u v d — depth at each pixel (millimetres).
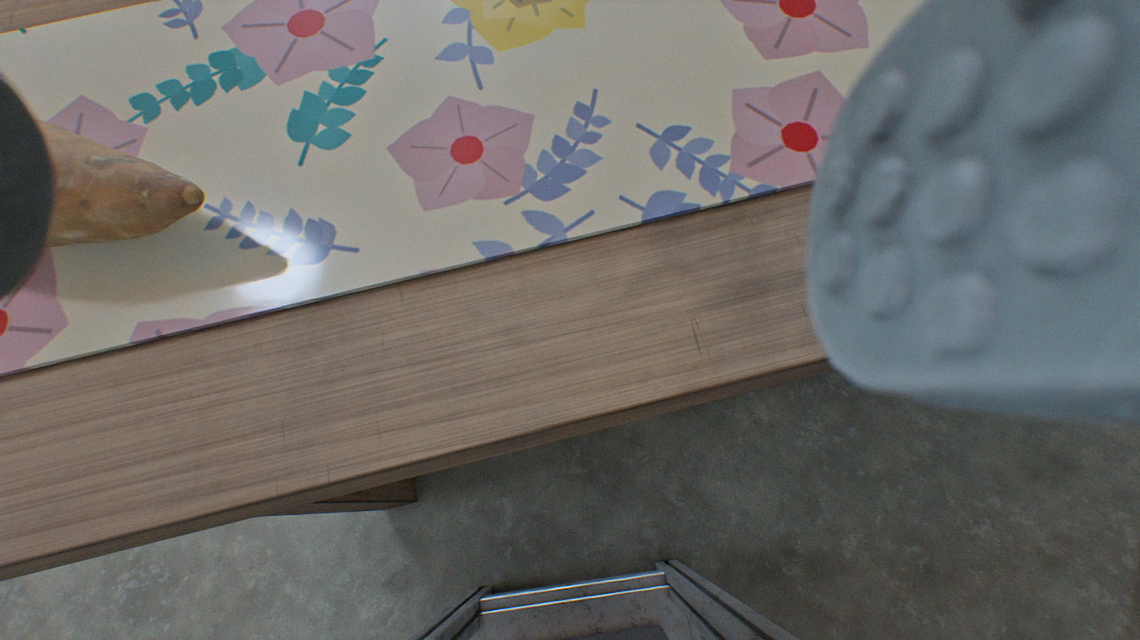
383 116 218
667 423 1022
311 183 208
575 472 999
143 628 941
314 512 713
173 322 191
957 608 898
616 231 199
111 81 231
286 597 948
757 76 216
